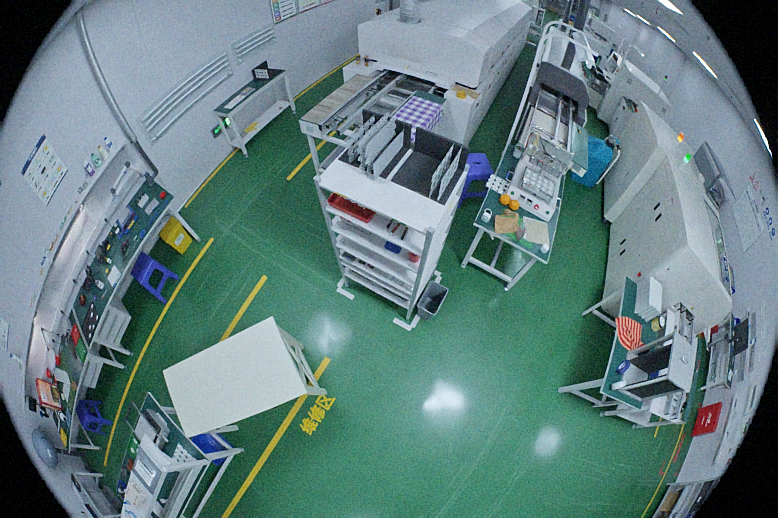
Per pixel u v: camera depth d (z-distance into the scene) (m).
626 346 1.550
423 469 1.916
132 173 2.095
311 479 1.867
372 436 2.057
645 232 1.878
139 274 2.171
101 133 1.469
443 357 2.335
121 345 2.121
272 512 1.669
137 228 2.048
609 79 3.068
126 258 1.913
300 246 2.783
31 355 0.880
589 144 2.762
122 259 1.909
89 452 1.430
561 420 2.004
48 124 0.710
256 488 1.777
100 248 1.861
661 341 1.160
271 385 1.532
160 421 1.329
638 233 2.021
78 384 1.316
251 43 2.532
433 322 2.465
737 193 1.576
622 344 1.562
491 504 1.700
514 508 1.644
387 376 2.277
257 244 2.800
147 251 2.765
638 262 1.886
